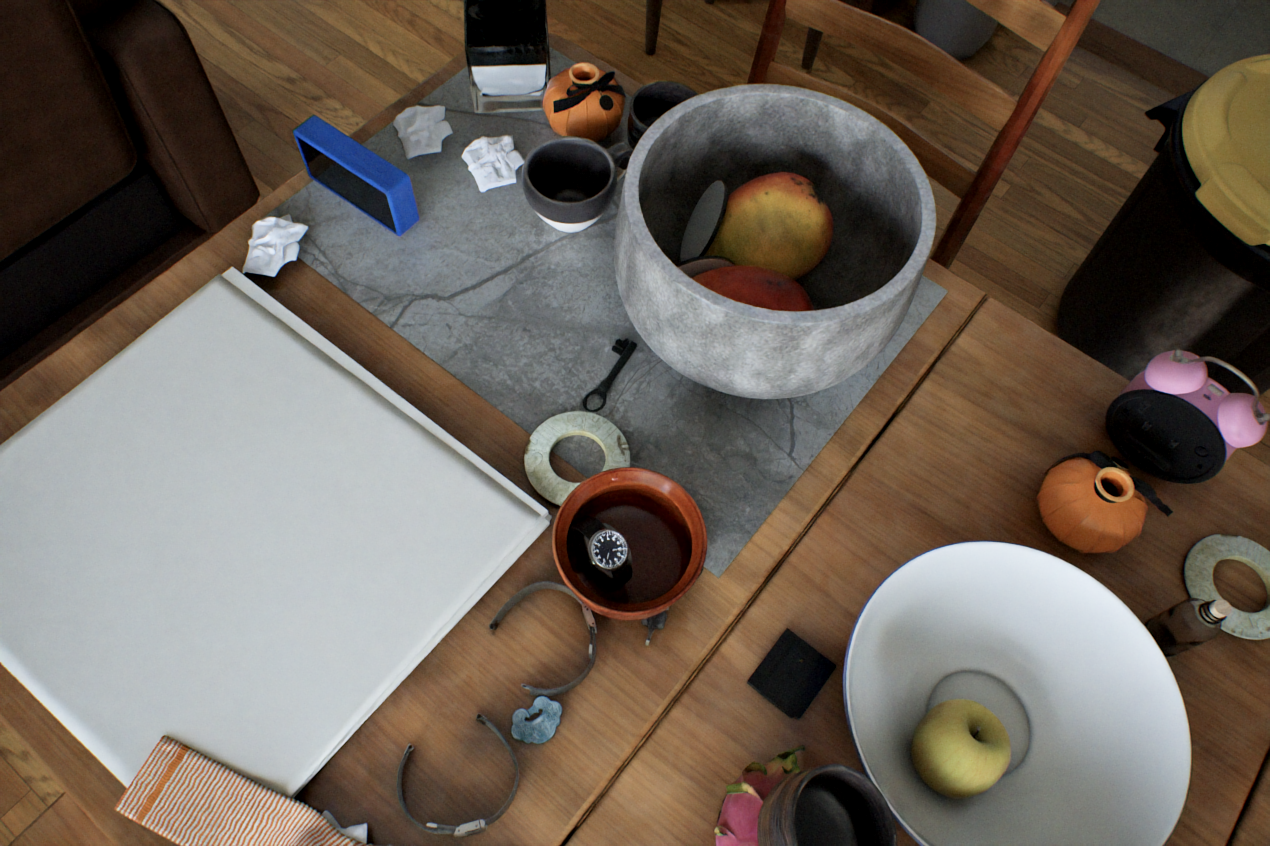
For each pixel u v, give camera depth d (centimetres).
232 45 227.8
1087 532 88.0
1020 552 83.1
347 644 82.7
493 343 101.2
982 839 76.3
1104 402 101.8
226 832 74.7
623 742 82.3
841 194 104.7
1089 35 244.3
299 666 81.6
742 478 94.9
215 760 77.6
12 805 145.8
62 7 131.6
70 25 134.8
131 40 151.8
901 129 134.2
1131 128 229.3
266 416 93.0
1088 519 87.8
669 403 98.7
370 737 81.4
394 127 115.5
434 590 85.4
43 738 80.1
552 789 80.1
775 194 95.6
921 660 85.0
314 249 106.0
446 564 86.6
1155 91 236.0
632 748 82.2
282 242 104.1
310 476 90.1
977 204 132.0
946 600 85.6
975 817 78.1
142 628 82.5
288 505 88.6
